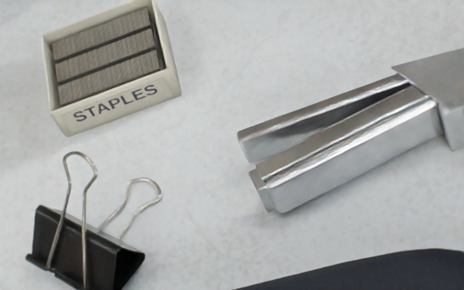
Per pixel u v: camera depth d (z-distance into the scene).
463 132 0.451
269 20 0.538
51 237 0.475
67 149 0.526
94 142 0.523
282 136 0.471
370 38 0.511
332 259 0.445
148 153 0.509
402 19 0.512
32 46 0.578
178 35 0.550
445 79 0.449
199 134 0.507
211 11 0.554
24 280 0.486
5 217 0.512
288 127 0.467
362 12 0.523
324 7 0.532
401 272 0.388
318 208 0.462
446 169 0.455
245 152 0.474
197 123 0.511
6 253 0.498
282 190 0.450
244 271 0.455
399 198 0.454
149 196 0.494
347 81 0.500
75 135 0.530
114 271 0.454
